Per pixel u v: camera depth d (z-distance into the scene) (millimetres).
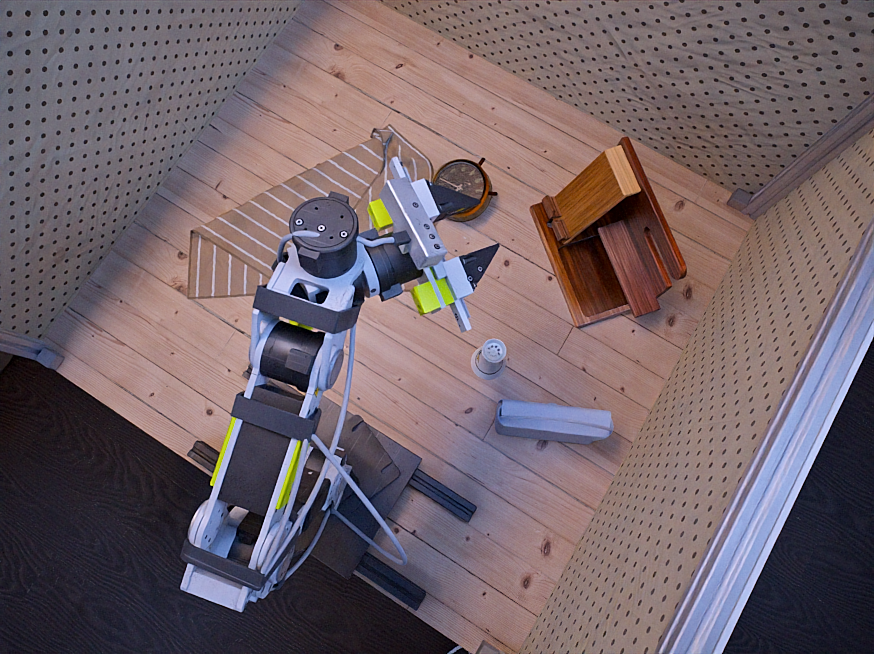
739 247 1164
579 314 1124
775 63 888
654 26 951
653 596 668
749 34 871
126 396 1112
